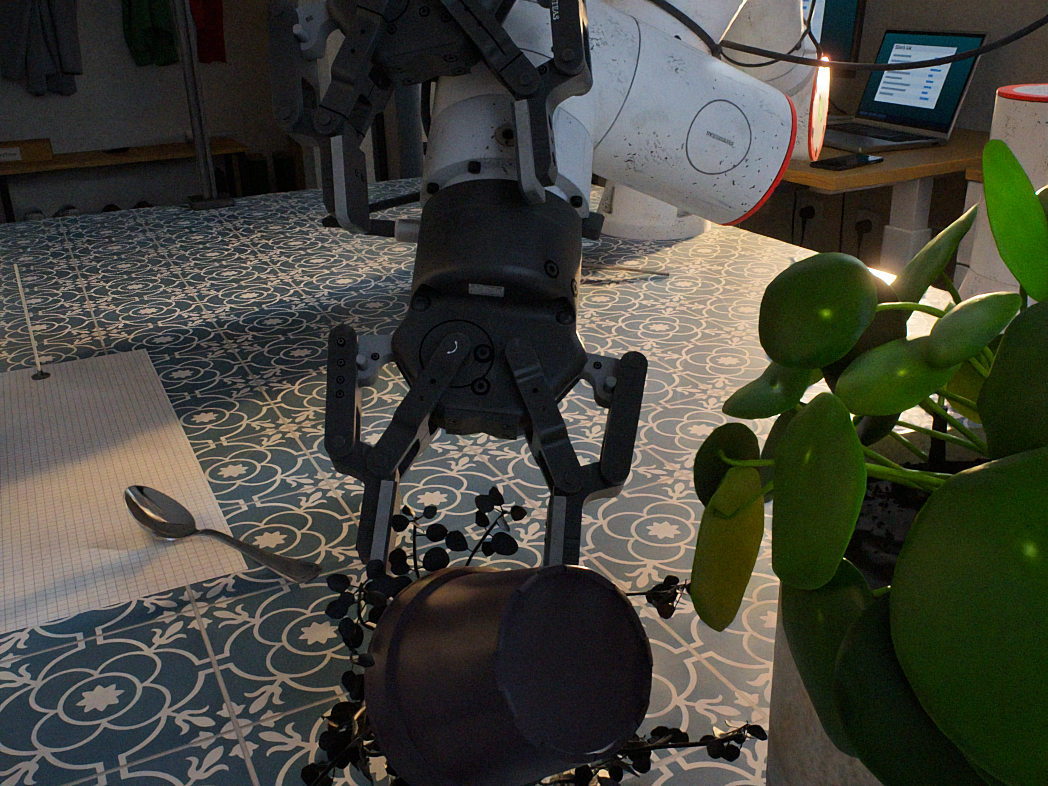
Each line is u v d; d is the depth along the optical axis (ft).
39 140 13.415
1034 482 0.730
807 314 1.016
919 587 0.762
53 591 1.753
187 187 14.880
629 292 3.355
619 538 1.873
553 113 1.440
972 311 0.932
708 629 1.603
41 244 4.233
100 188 14.316
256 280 3.616
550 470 1.321
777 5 3.272
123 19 13.497
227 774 1.333
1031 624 0.699
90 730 1.420
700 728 1.392
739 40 3.411
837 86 9.033
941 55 7.076
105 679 1.525
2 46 12.903
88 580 1.784
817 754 0.981
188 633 1.630
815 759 0.986
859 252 9.206
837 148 6.994
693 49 1.662
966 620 0.730
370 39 1.348
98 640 1.618
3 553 1.878
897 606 0.773
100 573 1.804
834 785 0.964
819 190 6.463
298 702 1.464
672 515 1.948
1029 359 0.853
